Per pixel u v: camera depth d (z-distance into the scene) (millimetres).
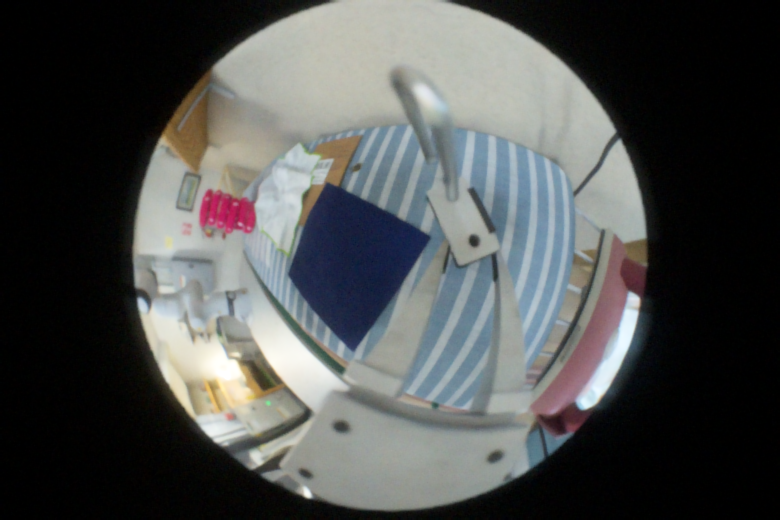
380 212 187
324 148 246
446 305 152
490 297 135
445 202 95
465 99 117
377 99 167
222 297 364
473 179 148
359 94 156
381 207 189
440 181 163
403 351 61
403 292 171
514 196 128
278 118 203
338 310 203
